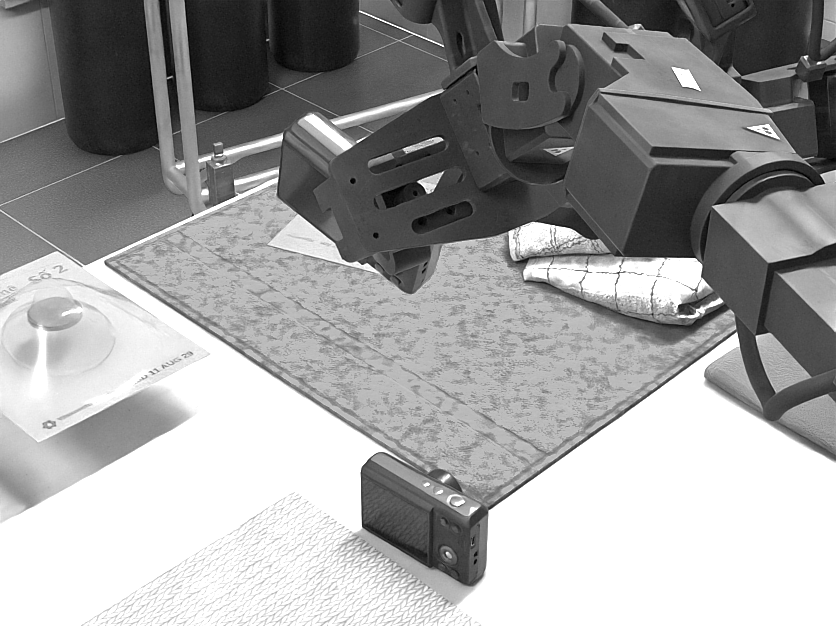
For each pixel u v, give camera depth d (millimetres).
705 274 464
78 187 3186
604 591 965
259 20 3411
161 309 1228
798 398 397
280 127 3420
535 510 1029
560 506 1032
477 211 629
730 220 445
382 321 1208
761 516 1025
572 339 1189
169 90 3574
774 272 429
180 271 1268
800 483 1054
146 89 3241
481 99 590
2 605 952
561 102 531
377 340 1186
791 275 427
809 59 732
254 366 1164
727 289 452
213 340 1192
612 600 959
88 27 3112
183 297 1235
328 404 1118
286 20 3581
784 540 1006
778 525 1018
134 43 3164
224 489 1045
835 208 451
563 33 540
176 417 1111
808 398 396
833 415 1098
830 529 1015
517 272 1270
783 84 736
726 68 743
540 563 986
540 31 577
